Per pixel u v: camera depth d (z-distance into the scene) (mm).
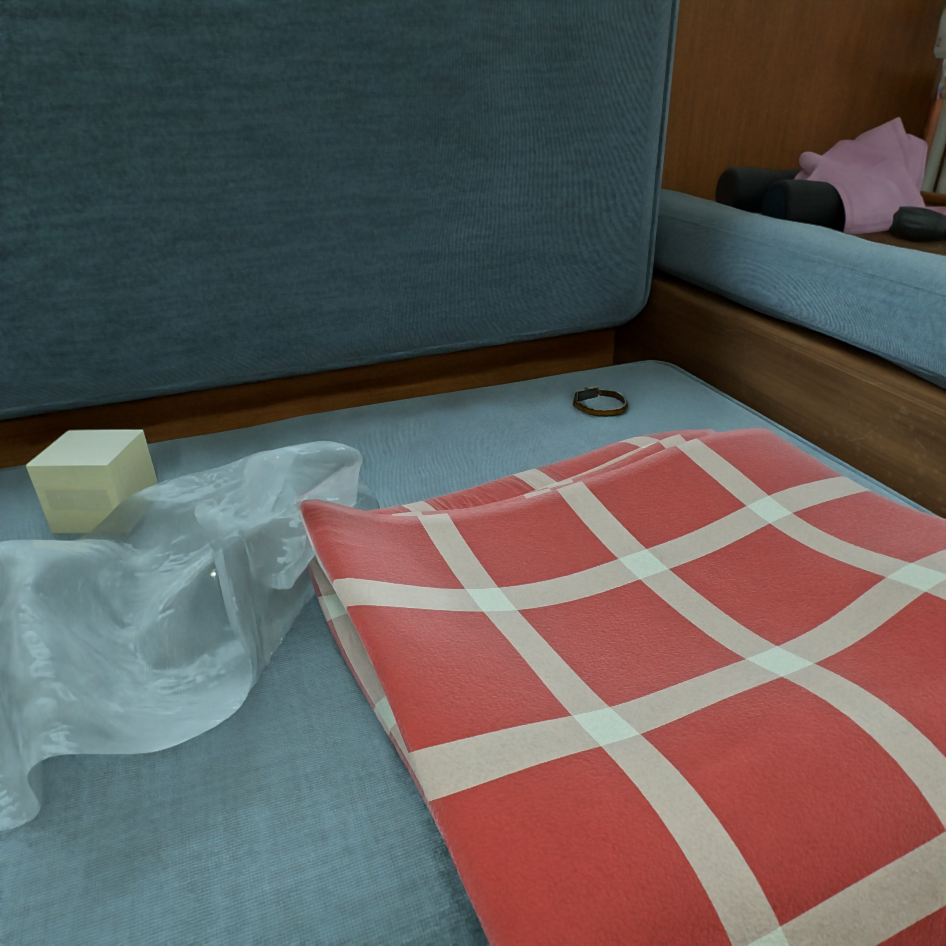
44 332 703
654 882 270
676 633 404
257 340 782
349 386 972
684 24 1024
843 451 719
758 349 804
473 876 265
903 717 331
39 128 629
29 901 332
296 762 399
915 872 292
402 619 367
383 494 643
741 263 803
